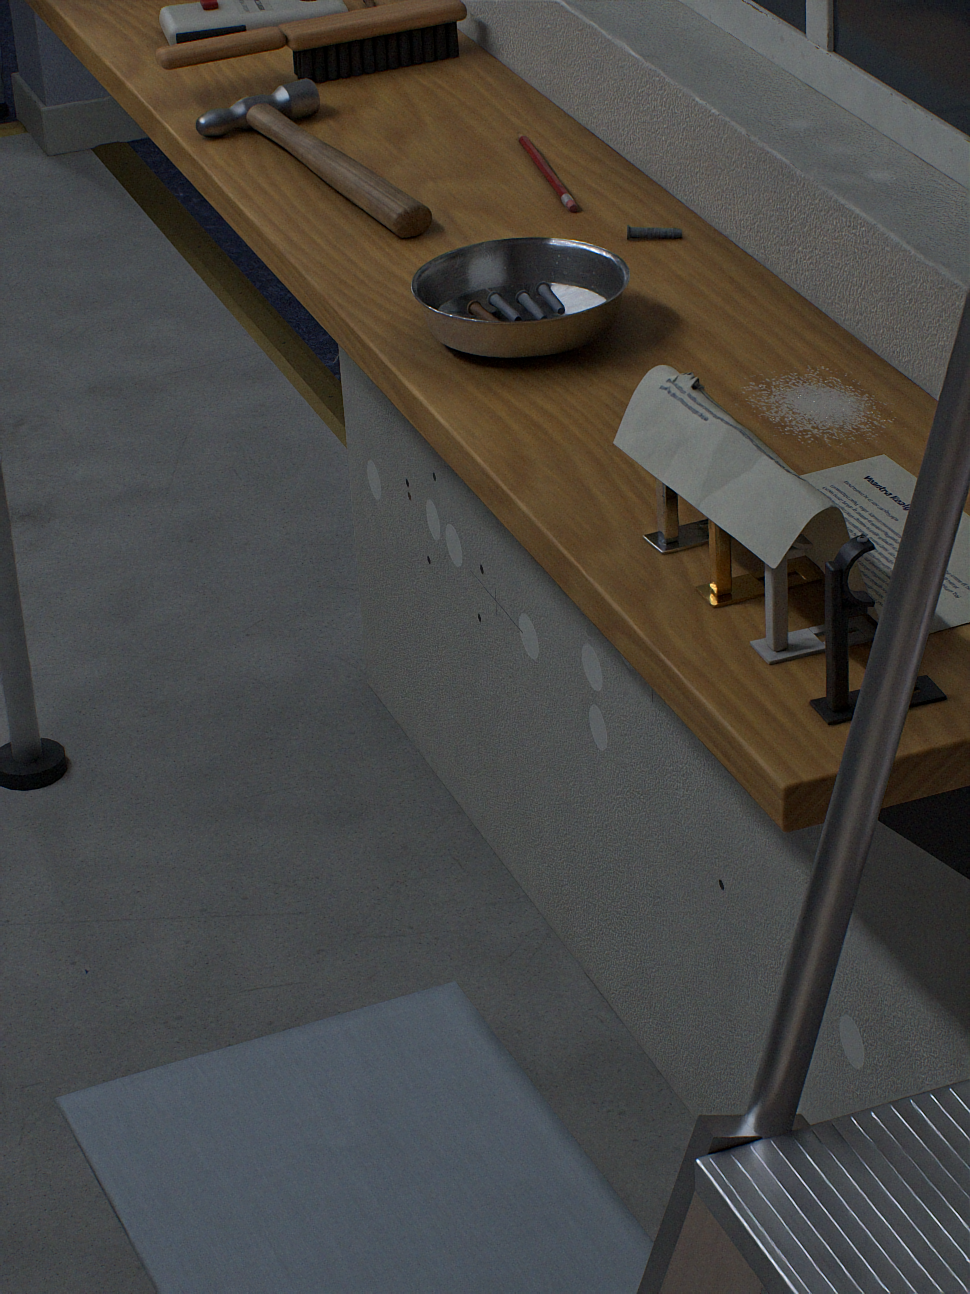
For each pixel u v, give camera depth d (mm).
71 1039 3082
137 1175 2892
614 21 2564
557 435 2115
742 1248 1570
